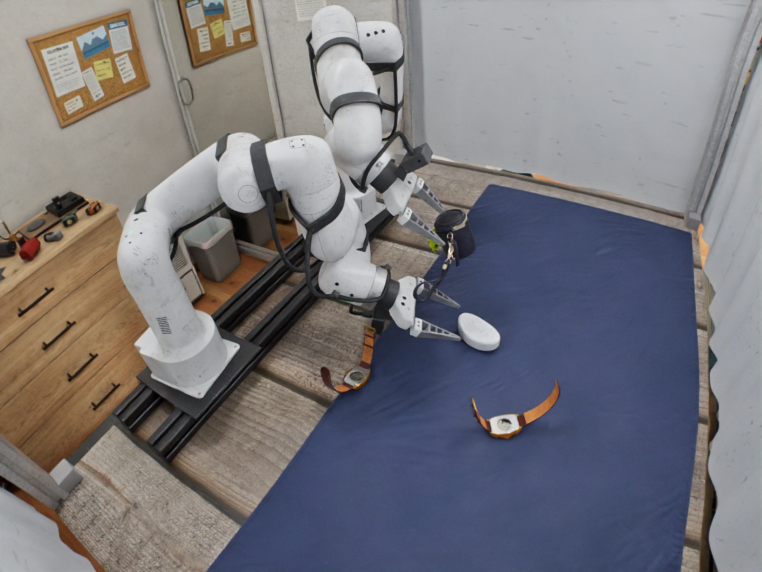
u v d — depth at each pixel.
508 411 0.691
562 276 0.937
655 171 1.089
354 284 0.710
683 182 1.060
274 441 0.678
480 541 0.533
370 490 0.605
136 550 0.528
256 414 0.720
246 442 0.678
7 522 0.390
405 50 1.202
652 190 1.125
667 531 0.499
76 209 1.531
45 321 1.361
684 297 0.854
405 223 0.714
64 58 1.469
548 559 0.501
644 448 0.607
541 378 0.736
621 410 0.666
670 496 0.538
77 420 1.565
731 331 0.677
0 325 1.197
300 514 0.580
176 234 0.705
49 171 1.589
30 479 0.529
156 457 0.655
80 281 1.467
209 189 0.662
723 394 0.634
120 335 1.698
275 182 0.565
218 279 2.456
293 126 1.864
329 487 0.612
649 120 1.023
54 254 1.331
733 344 0.623
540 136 1.232
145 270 0.568
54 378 1.436
